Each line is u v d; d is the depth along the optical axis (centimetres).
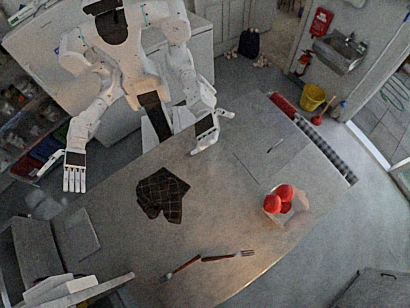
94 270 56.6
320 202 66.0
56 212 153.1
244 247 60.7
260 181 70.6
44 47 71.7
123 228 64.3
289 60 200.5
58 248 59.4
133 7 45.2
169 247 61.4
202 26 135.0
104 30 46.4
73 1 63.9
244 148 76.8
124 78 71.2
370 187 154.3
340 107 163.9
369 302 78.8
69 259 57.7
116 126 164.8
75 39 45.2
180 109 151.0
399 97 211.3
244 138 79.3
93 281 36.0
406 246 122.6
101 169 173.4
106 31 46.9
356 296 93.7
